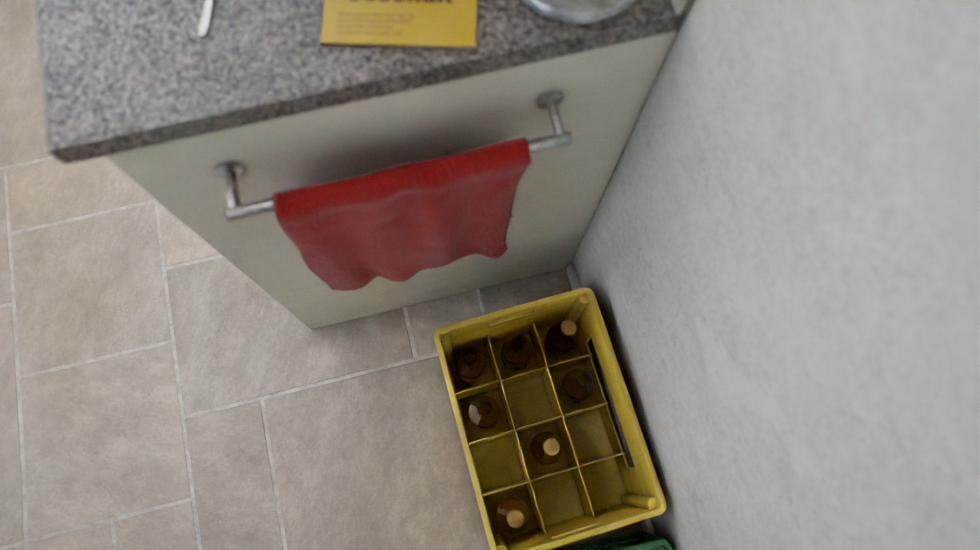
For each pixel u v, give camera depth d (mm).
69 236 1581
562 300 1287
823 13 489
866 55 455
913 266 458
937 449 477
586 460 1441
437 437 1463
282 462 1447
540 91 773
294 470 1443
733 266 730
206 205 836
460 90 729
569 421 1463
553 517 1410
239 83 671
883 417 530
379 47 683
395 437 1463
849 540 624
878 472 553
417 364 1506
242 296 1545
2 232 1582
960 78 386
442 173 760
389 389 1490
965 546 475
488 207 880
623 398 1229
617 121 898
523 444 1449
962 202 404
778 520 768
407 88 700
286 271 1126
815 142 535
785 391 681
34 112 1667
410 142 811
